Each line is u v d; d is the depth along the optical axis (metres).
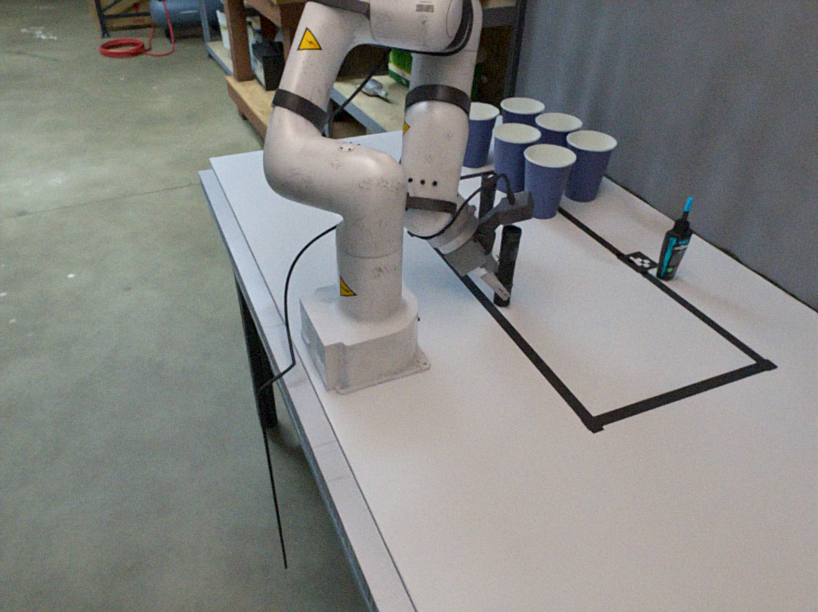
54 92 3.928
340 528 0.655
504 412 0.750
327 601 1.366
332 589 1.388
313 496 1.582
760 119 0.944
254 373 1.621
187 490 1.587
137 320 2.130
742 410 0.763
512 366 0.816
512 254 0.863
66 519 1.512
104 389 1.865
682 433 0.731
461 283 0.965
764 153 0.957
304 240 1.056
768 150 0.951
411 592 0.569
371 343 0.741
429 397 0.768
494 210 0.841
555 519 0.634
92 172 3.033
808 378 0.811
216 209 1.141
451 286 0.958
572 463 0.691
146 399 1.836
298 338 0.851
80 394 1.846
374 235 0.681
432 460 0.690
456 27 0.681
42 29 5.132
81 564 1.421
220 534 1.490
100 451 1.679
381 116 2.213
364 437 0.714
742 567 0.597
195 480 1.612
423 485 0.663
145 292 2.259
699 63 1.022
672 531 0.626
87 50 4.682
